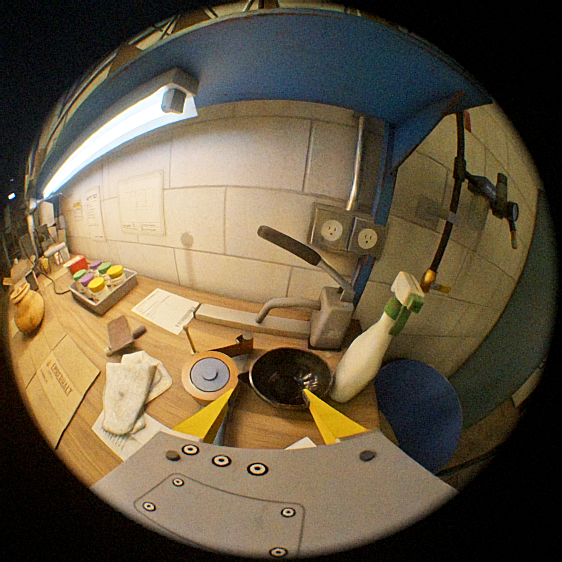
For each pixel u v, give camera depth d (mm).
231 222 459
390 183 289
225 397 137
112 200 468
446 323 493
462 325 481
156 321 412
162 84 97
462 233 326
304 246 335
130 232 525
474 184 179
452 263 381
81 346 247
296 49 74
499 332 368
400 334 556
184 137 343
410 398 592
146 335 363
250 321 444
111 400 169
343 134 298
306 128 307
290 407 221
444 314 476
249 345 363
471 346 532
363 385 235
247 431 224
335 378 288
